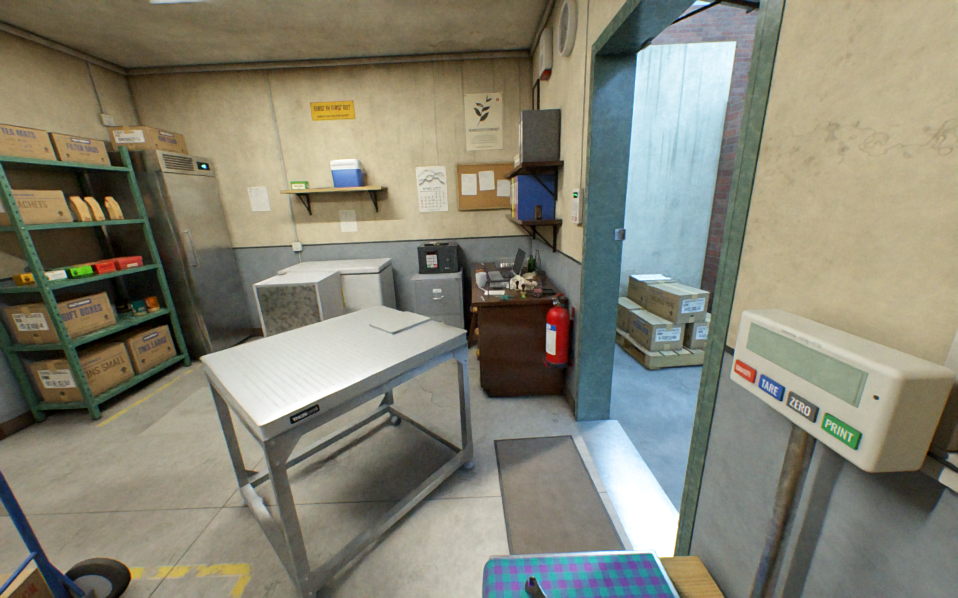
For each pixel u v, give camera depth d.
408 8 2.353
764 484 0.741
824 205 0.590
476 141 3.319
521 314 2.284
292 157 3.350
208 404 2.531
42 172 2.503
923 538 0.475
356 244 3.588
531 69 3.155
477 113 3.252
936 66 0.442
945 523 0.452
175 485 1.790
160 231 2.920
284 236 3.560
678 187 3.452
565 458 1.851
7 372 2.272
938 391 0.407
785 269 0.669
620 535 1.425
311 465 1.888
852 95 0.540
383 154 3.348
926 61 0.451
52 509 1.675
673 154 3.366
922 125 0.458
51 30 2.432
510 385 2.430
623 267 3.676
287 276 2.764
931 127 0.449
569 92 2.037
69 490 1.788
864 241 0.532
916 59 0.461
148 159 2.762
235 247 3.588
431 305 3.191
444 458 1.896
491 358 2.371
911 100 0.468
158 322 3.147
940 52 0.438
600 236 1.835
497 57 3.108
